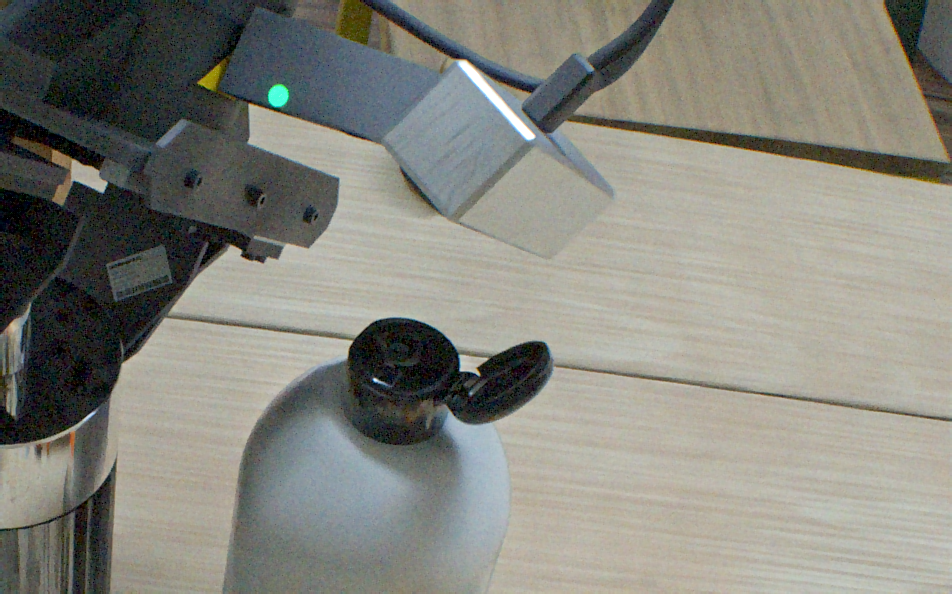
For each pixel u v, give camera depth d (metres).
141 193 0.417
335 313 0.657
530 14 1.119
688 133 1.061
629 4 1.138
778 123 1.067
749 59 1.110
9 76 0.384
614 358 0.653
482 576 0.451
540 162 0.359
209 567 0.578
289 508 0.436
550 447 0.622
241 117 0.470
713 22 1.135
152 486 0.598
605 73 0.406
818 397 0.650
